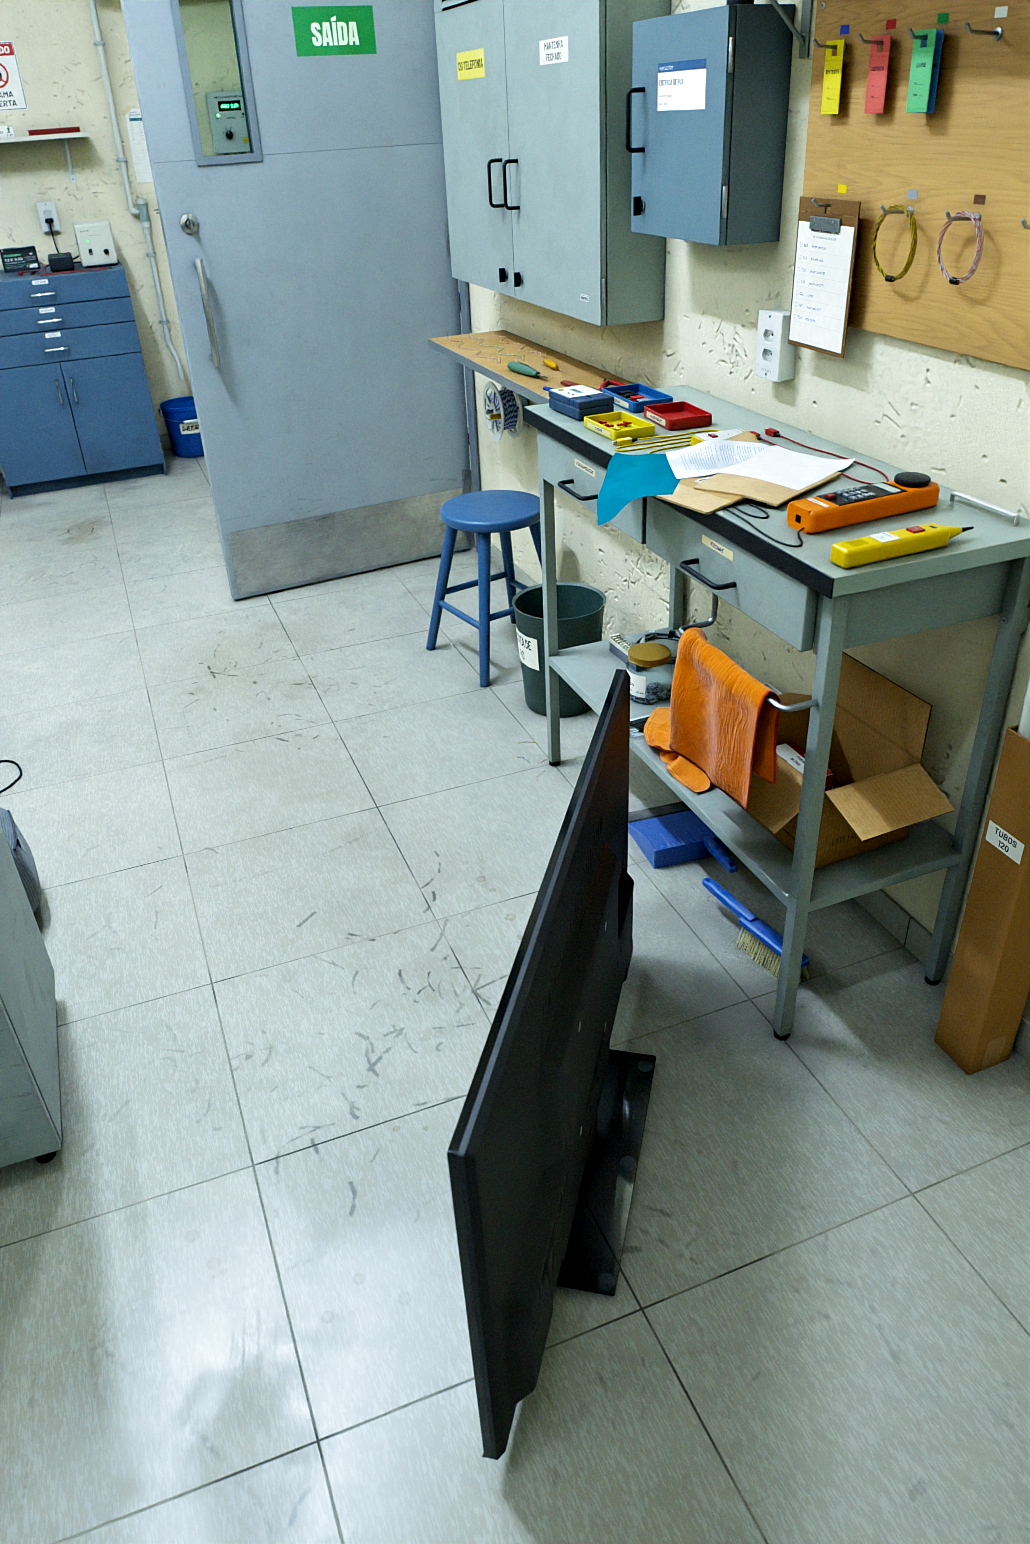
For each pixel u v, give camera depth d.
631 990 1.958
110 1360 1.401
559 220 2.342
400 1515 1.229
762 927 1.996
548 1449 1.286
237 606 3.579
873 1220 1.533
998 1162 1.605
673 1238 1.525
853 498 1.503
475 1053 1.844
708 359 2.200
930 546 1.414
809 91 1.721
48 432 4.674
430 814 2.474
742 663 2.362
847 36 1.590
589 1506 1.229
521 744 2.726
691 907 2.151
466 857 2.327
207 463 3.366
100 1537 1.217
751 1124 1.689
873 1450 1.266
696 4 1.944
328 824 2.457
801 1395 1.326
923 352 1.629
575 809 1.388
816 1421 1.298
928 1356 1.359
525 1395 1.261
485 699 2.940
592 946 1.421
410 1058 1.840
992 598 1.542
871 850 1.790
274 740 2.798
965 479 1.611
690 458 1.793
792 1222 1.537
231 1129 1.725
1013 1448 1.257
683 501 1.631
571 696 2.797
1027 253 1.387
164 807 2.548
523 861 2.306
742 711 1.558
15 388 4.541
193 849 2.396
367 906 2.198
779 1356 1.371
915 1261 1.474
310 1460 1.285
